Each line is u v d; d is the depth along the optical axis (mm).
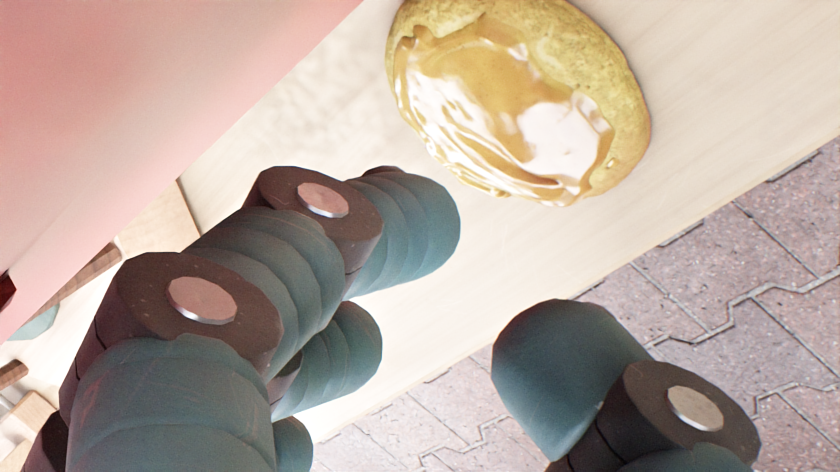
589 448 177
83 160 141
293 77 492
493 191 447
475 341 538
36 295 254
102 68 107
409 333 563
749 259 1560
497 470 2245
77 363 145
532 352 186
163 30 115
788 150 374
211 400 127
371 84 469
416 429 2312
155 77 132
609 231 446
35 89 94
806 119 362
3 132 97
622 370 179
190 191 589
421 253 177
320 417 660
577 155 406
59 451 151
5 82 86
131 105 135
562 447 182
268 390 177
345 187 172
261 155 538
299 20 223
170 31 118
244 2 140
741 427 174
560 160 410
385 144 487
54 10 81
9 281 170
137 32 107
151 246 583
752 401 1729
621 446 172
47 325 646
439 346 556
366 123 485
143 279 140
